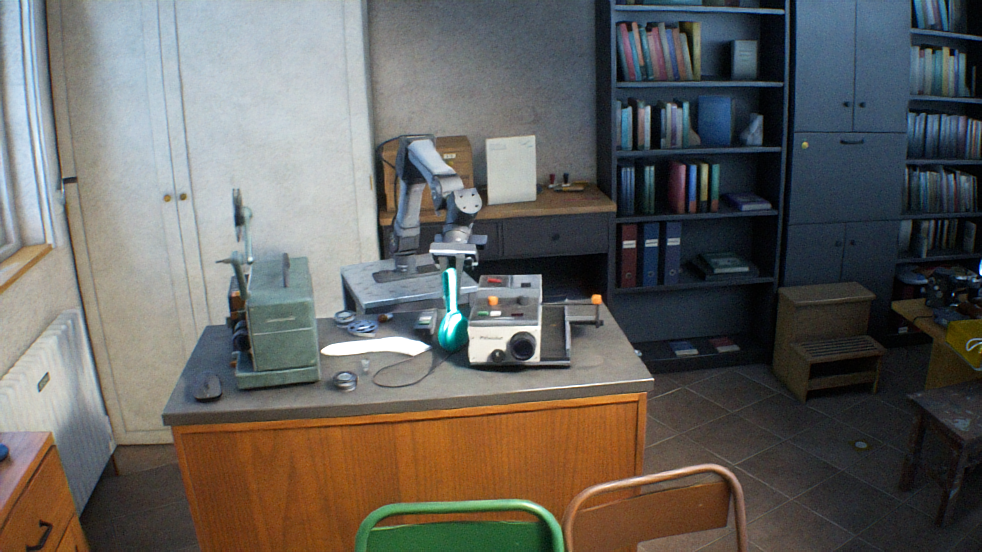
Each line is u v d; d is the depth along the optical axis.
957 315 2.952
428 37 3.481
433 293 2.259
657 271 3.656
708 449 3.182
